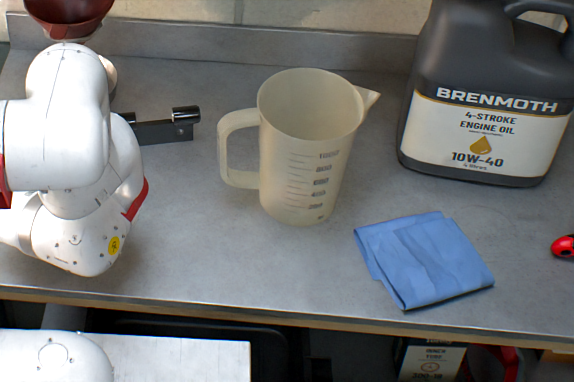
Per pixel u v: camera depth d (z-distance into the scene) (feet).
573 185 3.758
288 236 3.575
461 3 3.318
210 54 4.384
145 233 3.598
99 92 2.601
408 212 3.660
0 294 3.468
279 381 5.174
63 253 3.091
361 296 3.353
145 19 4.316
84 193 2.875
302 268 3.455
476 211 3.659
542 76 3.352
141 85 4.288
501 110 3.477
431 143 3.676
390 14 4.152
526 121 3.485
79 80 2.553
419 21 4.159
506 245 3.524
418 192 3.742
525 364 5.250
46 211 3.173
